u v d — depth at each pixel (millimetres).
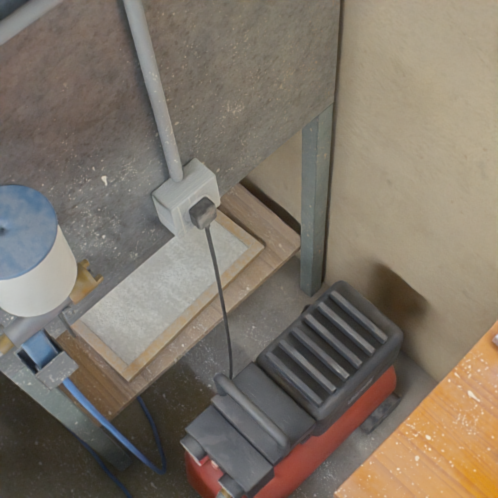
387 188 1456
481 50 988
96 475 1889
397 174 1390
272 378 1477
